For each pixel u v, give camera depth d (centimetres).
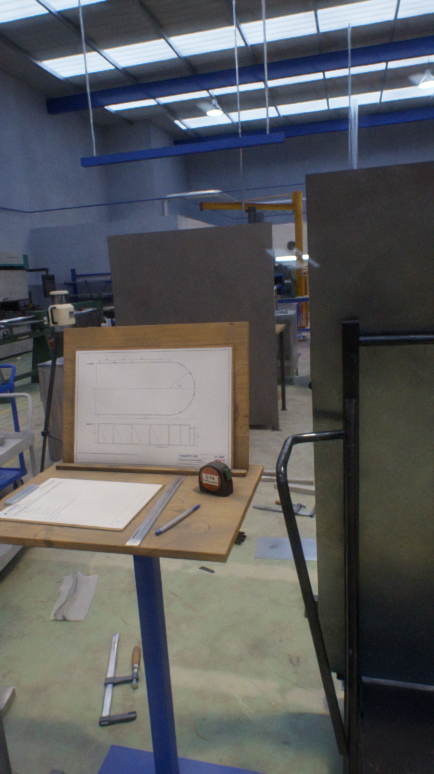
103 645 210.5
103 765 157.1
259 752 159.5
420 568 146.5
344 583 154.2
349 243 122.1
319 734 164.4
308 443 437.3
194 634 213.6
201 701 179.9
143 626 129.3
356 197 118.4
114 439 132.3
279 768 154.0
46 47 1152.2
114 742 166.1
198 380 127.3
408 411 132.2
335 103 1669.8
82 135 1631.6
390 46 1205.6
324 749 159.2
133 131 1739.7
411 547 144.9
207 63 1294.6
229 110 1680.4
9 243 1278.7
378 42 1234.0
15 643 214.9
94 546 95.2
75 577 259.3
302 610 224.4
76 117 1596.2
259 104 1638.7
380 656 160.0
